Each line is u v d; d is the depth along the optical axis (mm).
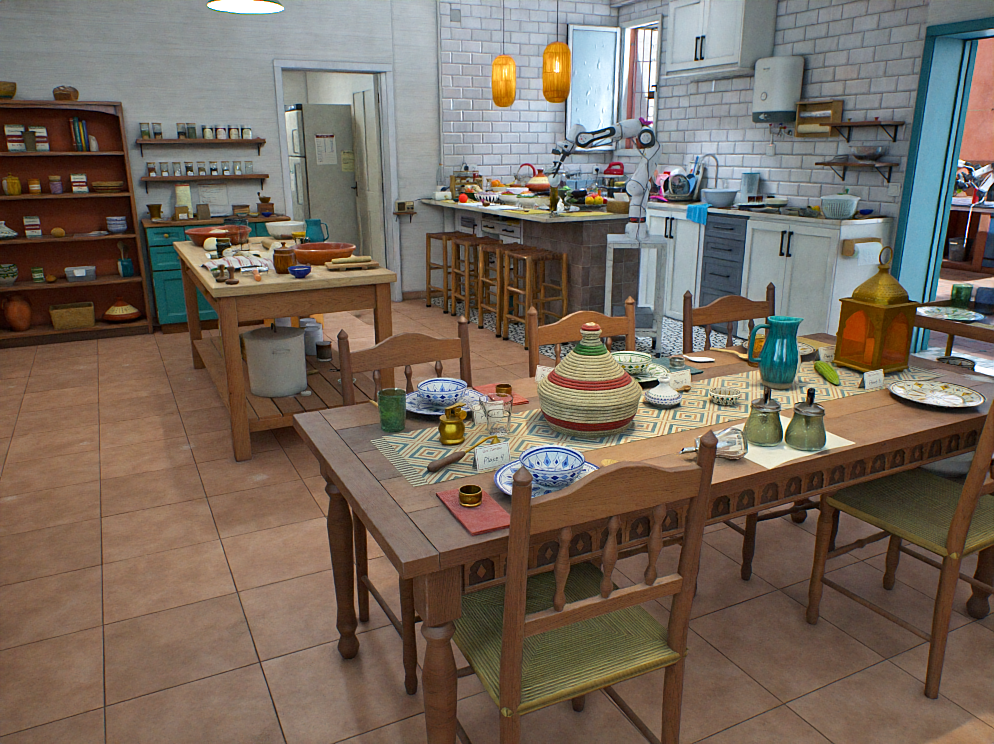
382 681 2119
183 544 2859
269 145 6411
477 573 1458
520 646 1352
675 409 2050
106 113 5819
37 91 5599
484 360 5281
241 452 3597
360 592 2349
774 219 5381
